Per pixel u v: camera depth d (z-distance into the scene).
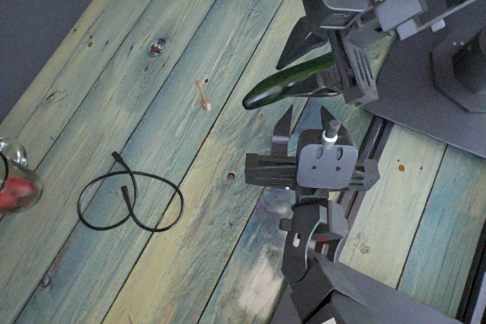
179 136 0.680
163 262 0.609
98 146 0.686
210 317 0.576
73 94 0.726
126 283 0.602
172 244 0.617
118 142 0.685
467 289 0.552
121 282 0.603
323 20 0.251
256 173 0.335
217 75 0.716
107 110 0.709
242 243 0.609
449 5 0.278
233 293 0.585
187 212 0.633
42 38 0.717
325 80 0.340
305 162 0.245
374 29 0.300
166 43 0.749
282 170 0.323
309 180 0.257
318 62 0.404
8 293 0.612
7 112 0.718
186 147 0.672
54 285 0.610
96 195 0.655
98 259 0.618
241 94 0.698
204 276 0.597
